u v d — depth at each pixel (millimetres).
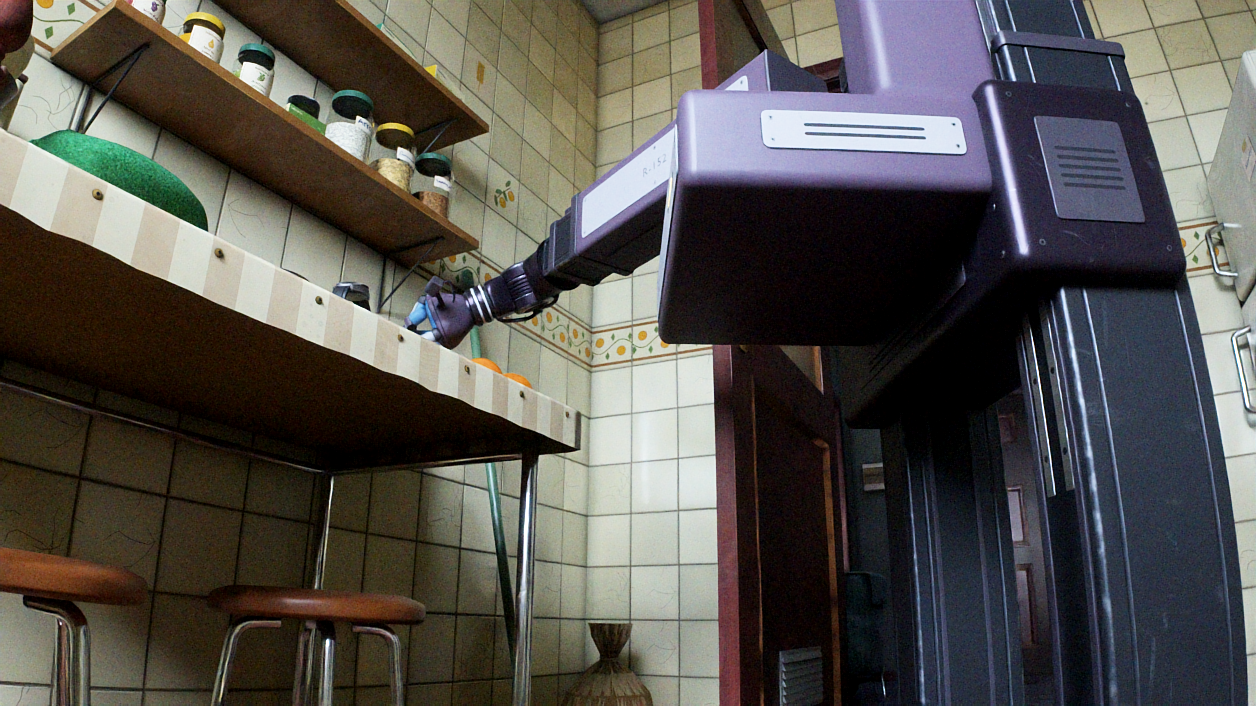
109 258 672
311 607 913
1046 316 547
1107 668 447
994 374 736
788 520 1561
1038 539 5266
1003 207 541
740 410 1348
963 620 783
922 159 562
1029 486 5406
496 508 1687
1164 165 1809
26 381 990
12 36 568
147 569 1113
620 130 2724
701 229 623
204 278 663
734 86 795
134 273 703
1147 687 437
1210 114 1776
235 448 1226
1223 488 479
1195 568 461
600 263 1032
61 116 1078
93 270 696
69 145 632
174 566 1155
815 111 575
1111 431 495
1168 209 530
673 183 616
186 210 718
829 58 2399
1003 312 589
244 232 1376
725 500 1272
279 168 1376
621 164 961
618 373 2425
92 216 573
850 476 5986
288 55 1523
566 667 2095
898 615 842
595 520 2307
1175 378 506
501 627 1873
